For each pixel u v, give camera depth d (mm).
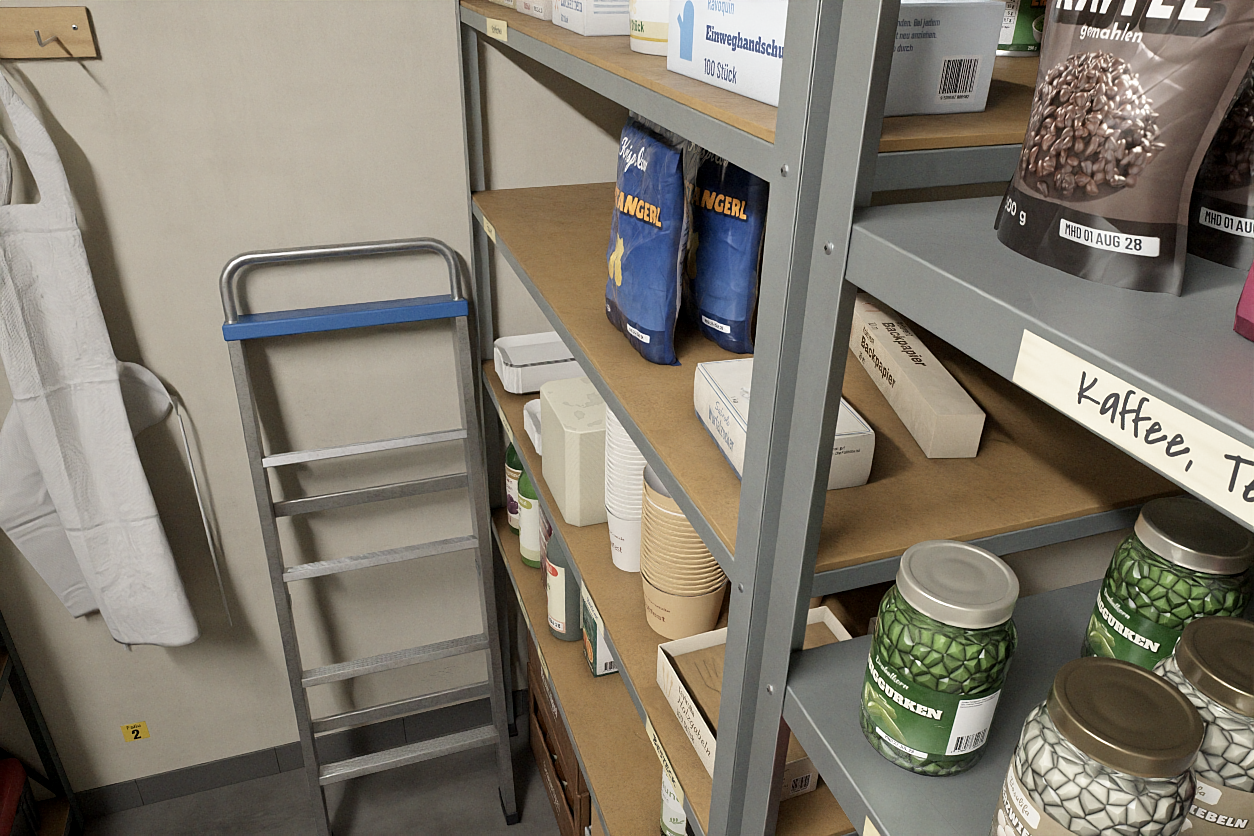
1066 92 406
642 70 787
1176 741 443
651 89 742
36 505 1624
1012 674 667
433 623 2133
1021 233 444
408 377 1825
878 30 443
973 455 841
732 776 778
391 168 1628
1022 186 433
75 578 1745
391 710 1960
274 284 1656
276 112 1526
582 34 1030
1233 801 490
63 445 1521
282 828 2051
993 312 397
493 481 1961
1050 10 423
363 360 1778
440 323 1794
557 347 1737
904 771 588
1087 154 395
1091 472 824
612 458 1150
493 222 1483
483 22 1323
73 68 1406
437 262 1735
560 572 1548
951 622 530
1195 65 363
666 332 995
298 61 1502
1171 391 318
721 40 692
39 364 1471
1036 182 422
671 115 707
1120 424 340
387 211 1661
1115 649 633
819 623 1092
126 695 1954
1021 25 903
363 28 1510
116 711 1964
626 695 1513
